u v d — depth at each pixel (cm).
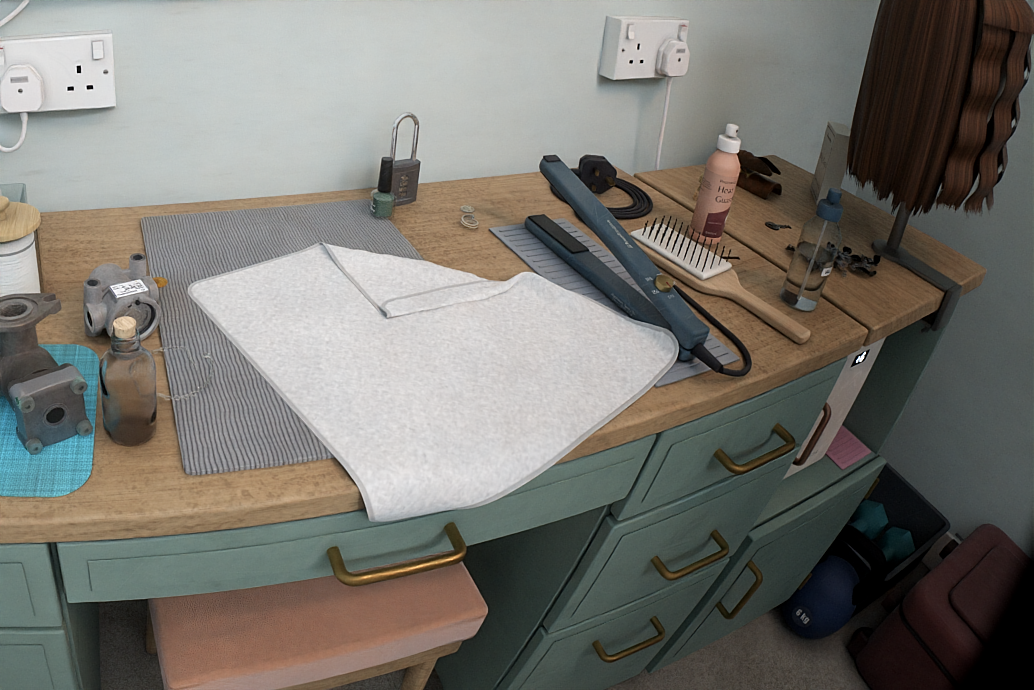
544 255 63.2
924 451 65.8
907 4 41.9
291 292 62.0
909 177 42.9
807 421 43.7
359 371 50.2
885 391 54.0
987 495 48.2
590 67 80.7
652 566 49.0
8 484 42.3
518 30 78.8
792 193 67.7
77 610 55.1
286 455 42.8
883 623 48.5
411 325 55.0
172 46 78.6
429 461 40.3
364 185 85.5
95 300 56.9
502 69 80.5
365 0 77.2
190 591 43.2
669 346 44.7
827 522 54.0
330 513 40.1
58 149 82.5
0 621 44.2
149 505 40.1
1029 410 43.7
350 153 83.9
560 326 52.0
